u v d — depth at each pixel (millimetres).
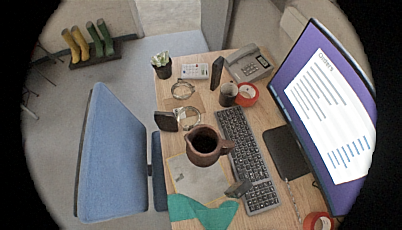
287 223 510
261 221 517
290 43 741
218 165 608
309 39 402
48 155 1324
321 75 394
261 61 787
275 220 517
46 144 1375
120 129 569
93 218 341
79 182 349
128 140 612
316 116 437
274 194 537
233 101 695
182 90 780
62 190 1185
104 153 443
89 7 1564
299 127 513
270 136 655
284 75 534
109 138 483
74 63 1806
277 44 843
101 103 475
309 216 499
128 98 1628
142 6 2538
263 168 581
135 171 620
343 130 358
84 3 1502
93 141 411
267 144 639
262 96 765
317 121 437
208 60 878
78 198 332
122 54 1948
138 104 1594
